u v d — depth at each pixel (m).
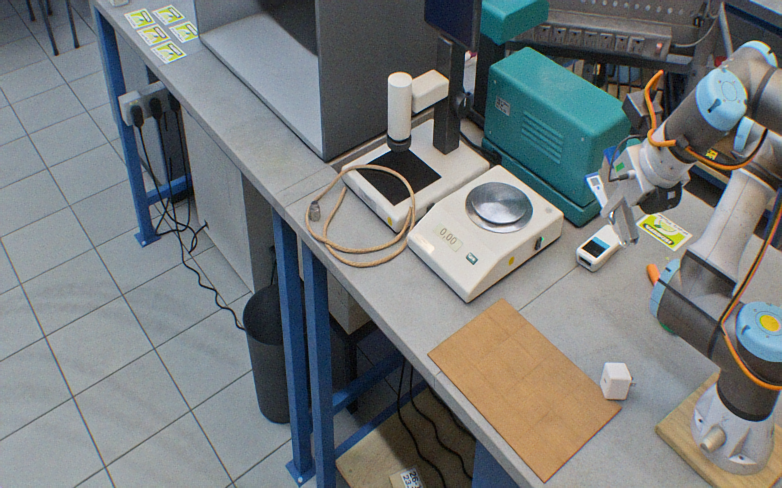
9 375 2.560
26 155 3.459
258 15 2.295
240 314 2.757
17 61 4.068
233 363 2.594
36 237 3.059
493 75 1.693
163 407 2.466
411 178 1.682
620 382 1.283
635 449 1.238
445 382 1.333
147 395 2.500
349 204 1.690
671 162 1.021
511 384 1.326
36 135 3.573
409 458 2.107
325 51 1.655
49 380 2.546
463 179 1.689
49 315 2.756
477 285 1.453
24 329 2.708
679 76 2.545
